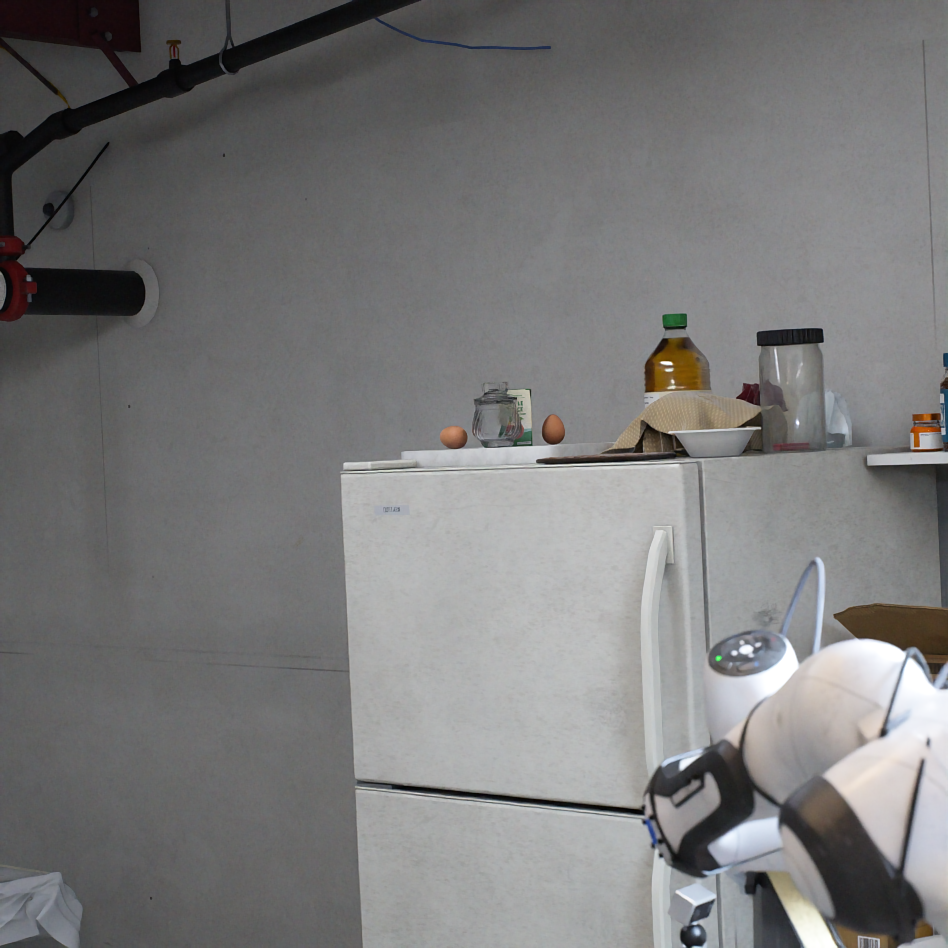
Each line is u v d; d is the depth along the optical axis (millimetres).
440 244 4832
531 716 3627
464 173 4775
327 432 5096
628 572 3477
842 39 4122
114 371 5610
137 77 5499
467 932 3744
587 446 3845
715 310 4344
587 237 4553
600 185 4525
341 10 4412
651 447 3811
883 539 3831
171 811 5533
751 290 4284
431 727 3781
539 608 3605
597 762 3536
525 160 4657
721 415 3769
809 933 1985
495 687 3677
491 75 4711
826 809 1407
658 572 3399
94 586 5702
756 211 4269
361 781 3923
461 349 4804
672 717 3431
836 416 3863
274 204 5183
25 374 5861
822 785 1424
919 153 4023
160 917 5580
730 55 4294
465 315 4791
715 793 1671
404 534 3804
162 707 5539
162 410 5489
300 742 5203
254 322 5248
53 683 5837
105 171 5599
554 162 4604
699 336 4373
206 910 5458
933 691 1494
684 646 3409
